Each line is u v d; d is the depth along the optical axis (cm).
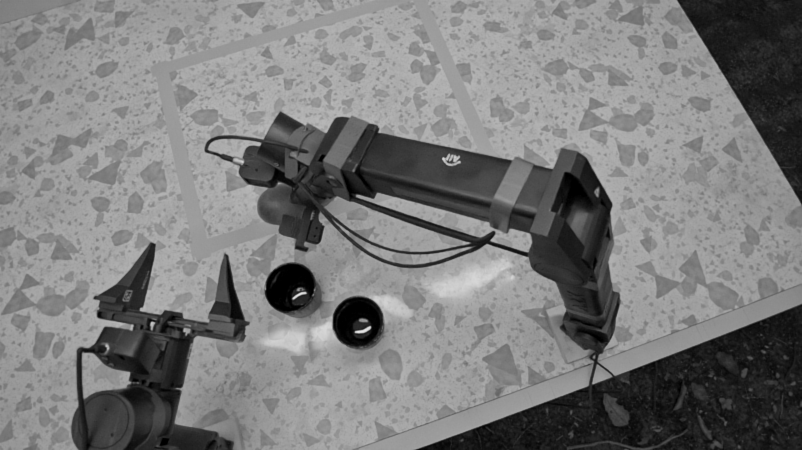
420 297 83.8
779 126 177.3
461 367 80.4
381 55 97.9
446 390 79.3
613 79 95.8
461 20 100.1
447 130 92.9
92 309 83.7
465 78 96.1
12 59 98.8
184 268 85.6
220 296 55.3
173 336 52.8
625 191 89.0
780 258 85.0
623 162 90.6
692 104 94.0
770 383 151.3
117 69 97.7
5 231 88.0
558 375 83.1
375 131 51.7
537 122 93.2
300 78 96.5
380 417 78.2
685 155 90.9
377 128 51.8
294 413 78.5
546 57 97.4
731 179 89.4
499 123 93.2
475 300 83.5
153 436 49.4
